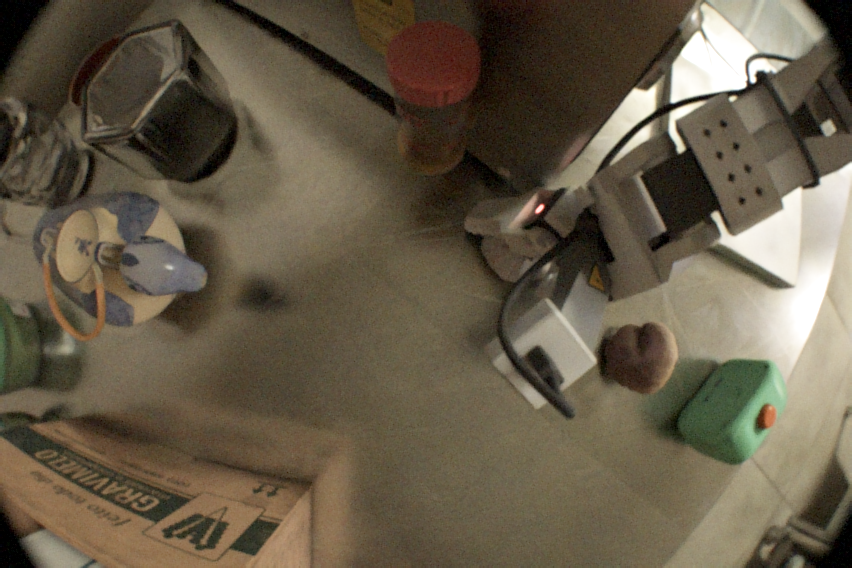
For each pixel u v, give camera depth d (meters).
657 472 0.310
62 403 0.315
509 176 0.297
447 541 0.307
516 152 0.261
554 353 0.181
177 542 0.172
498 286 0.325
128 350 0.320
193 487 0.251
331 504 0.310
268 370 0.319
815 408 0.988
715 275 0.326
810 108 0.173
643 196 0.186
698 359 0.319
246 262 0.327
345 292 0.325
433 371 0.319
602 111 0.167
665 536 0.304
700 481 0.309
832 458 0.966
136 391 0.317
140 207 0.260
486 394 0.318
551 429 0.315
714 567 0.944
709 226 0.152
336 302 0.324
